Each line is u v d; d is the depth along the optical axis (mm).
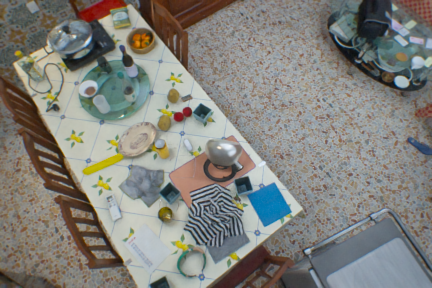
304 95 2871
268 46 3114
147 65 2095
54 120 1925
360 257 1479
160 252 1598
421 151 2620
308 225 2384
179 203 1704
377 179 2531
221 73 2981
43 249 2326
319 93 2879
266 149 2649
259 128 2733
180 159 1812
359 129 2721
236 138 1865
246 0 3381
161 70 2077
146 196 1714
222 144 1626
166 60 2112
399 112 2789
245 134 2709
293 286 1945
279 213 1676
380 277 1442
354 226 1538
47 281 2206
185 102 1972
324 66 3006
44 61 2116
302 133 2709
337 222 2391
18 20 2540
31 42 2750
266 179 1757
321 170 2567
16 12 2485
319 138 2688
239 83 2932
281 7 3334
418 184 2511
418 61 2457
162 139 1691
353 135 2697
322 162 2596
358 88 2898
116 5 2717
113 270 2262
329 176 2545
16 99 1969
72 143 1860
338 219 2401
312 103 2835
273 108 2816
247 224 1655
